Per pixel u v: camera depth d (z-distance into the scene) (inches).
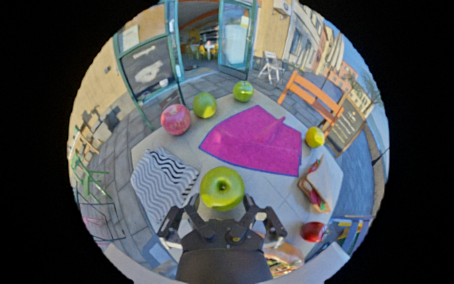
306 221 6.30
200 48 108.08
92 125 24.92
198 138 10.54
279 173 8.85
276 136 11.08
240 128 11.36
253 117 12.44
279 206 7.36
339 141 32.73
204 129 11.19
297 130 11.92
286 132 11.54
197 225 3.25
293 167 9.05
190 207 4.61
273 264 3.33
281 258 3.10
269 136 10.06
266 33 56.75
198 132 10.95
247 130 11.26
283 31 56.34
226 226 3.57
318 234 3.54
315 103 18.99
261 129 11.45
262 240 2.72
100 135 32.96
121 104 45.16
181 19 69.01
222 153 9.69
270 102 14.84
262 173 8.91
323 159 7.61
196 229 3.20
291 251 3.55
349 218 5.83
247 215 4.01
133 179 7.00
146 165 8.19
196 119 11.98
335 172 8.85
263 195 7.90
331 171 8.95
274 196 7.83
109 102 33.68
